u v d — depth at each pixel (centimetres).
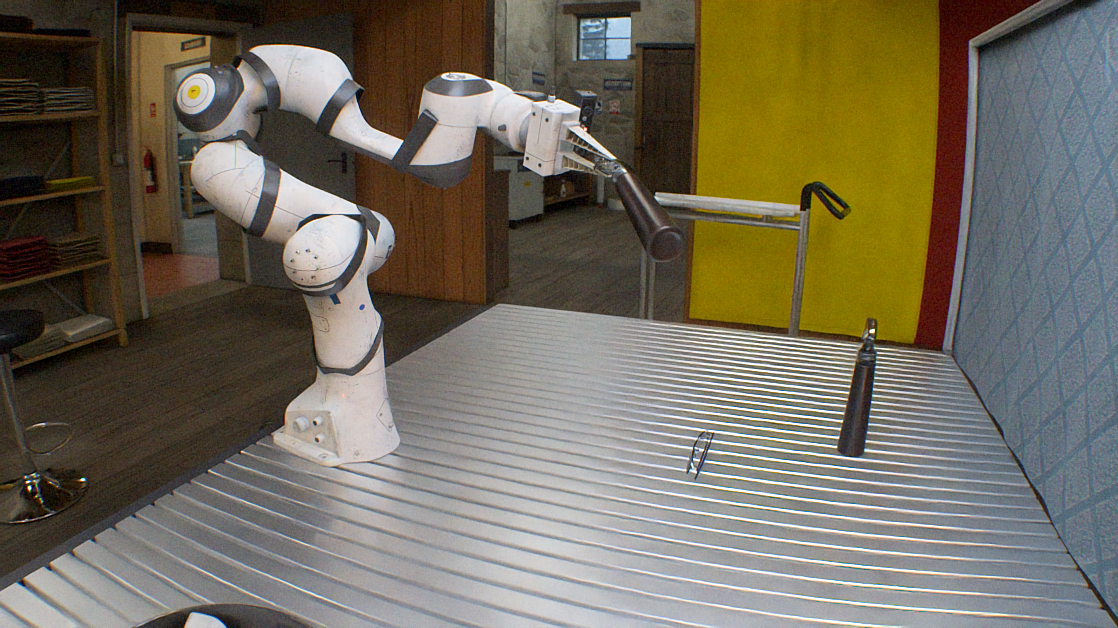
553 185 1016.8
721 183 382.8
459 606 70.1
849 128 345.1
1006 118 118.6
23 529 173.7
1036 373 95.6
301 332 399.8
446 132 99.6
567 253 668.3
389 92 458.2
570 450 108.4
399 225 480.9
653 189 1048.8
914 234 344.9
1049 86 93.4
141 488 209.9
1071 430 78.5
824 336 385.4
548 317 185.5
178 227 662.7
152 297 478.9
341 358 99.0
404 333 402.4
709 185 385.1
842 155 350.0
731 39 359.4
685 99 996.5
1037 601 63.5
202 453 240.8
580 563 79.7
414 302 474.4
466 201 455.3
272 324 415.0
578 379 140.1
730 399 129.5
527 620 68.1
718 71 366.5
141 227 668.5
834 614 66.7
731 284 394.8
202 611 56.9
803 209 264.3
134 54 616.8
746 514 88.8
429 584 73.7
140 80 630.6
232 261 534.9
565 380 139.2
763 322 391.1
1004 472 94.4
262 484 93.4
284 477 96.0
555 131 96.7
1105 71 72.3
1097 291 75.0
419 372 142.2
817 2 334.2
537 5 975.1
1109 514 63.5
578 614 69.2
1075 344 80.9
